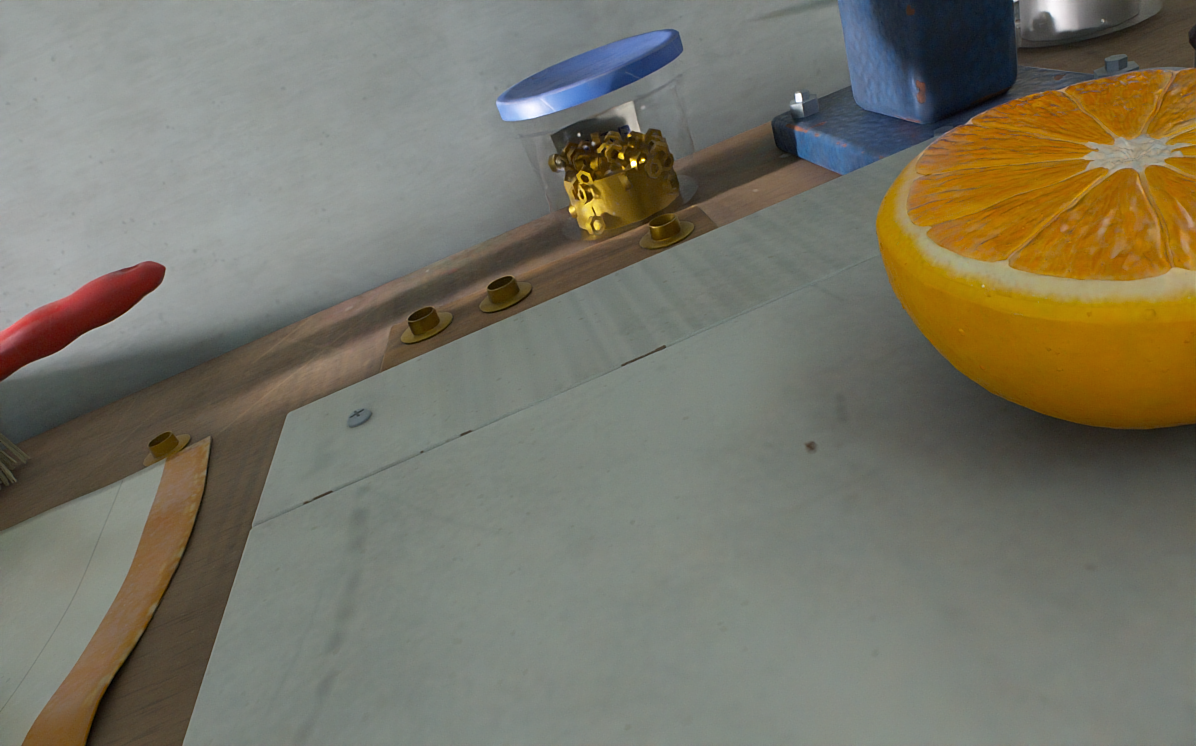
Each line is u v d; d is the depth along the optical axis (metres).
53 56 0.409
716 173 0.439
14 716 0.231
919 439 0.145
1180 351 0.097
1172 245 0.100
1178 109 0.125
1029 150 0.131
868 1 0.332
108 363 0.479
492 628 0.143
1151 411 0.108
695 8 0.467
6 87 0.410
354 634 0.154
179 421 0.404
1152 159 0.116
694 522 0.148
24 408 0.480
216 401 0.409
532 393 0.213
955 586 0.116
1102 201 0.112
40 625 0.274
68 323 0.382
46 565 0.312
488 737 0.122
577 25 0.458
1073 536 0.116
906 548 0.125
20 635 0.273
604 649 0.129
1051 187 0.120
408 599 0.158
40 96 0.415
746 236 0.253
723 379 0.186
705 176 0.441
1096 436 0.131
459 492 0.184
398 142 0.463
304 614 0.165
